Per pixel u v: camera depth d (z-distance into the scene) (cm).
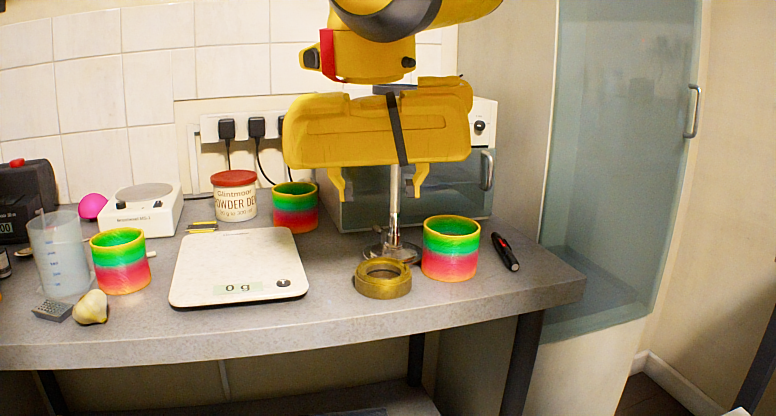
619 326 95.3
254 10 87.5
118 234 59.0
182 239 67.9
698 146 135.2
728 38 115.8
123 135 87.9
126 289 54.6
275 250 64.9
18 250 65.3
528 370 68.1
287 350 51.4
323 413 109.2
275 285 55.2
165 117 89.3
